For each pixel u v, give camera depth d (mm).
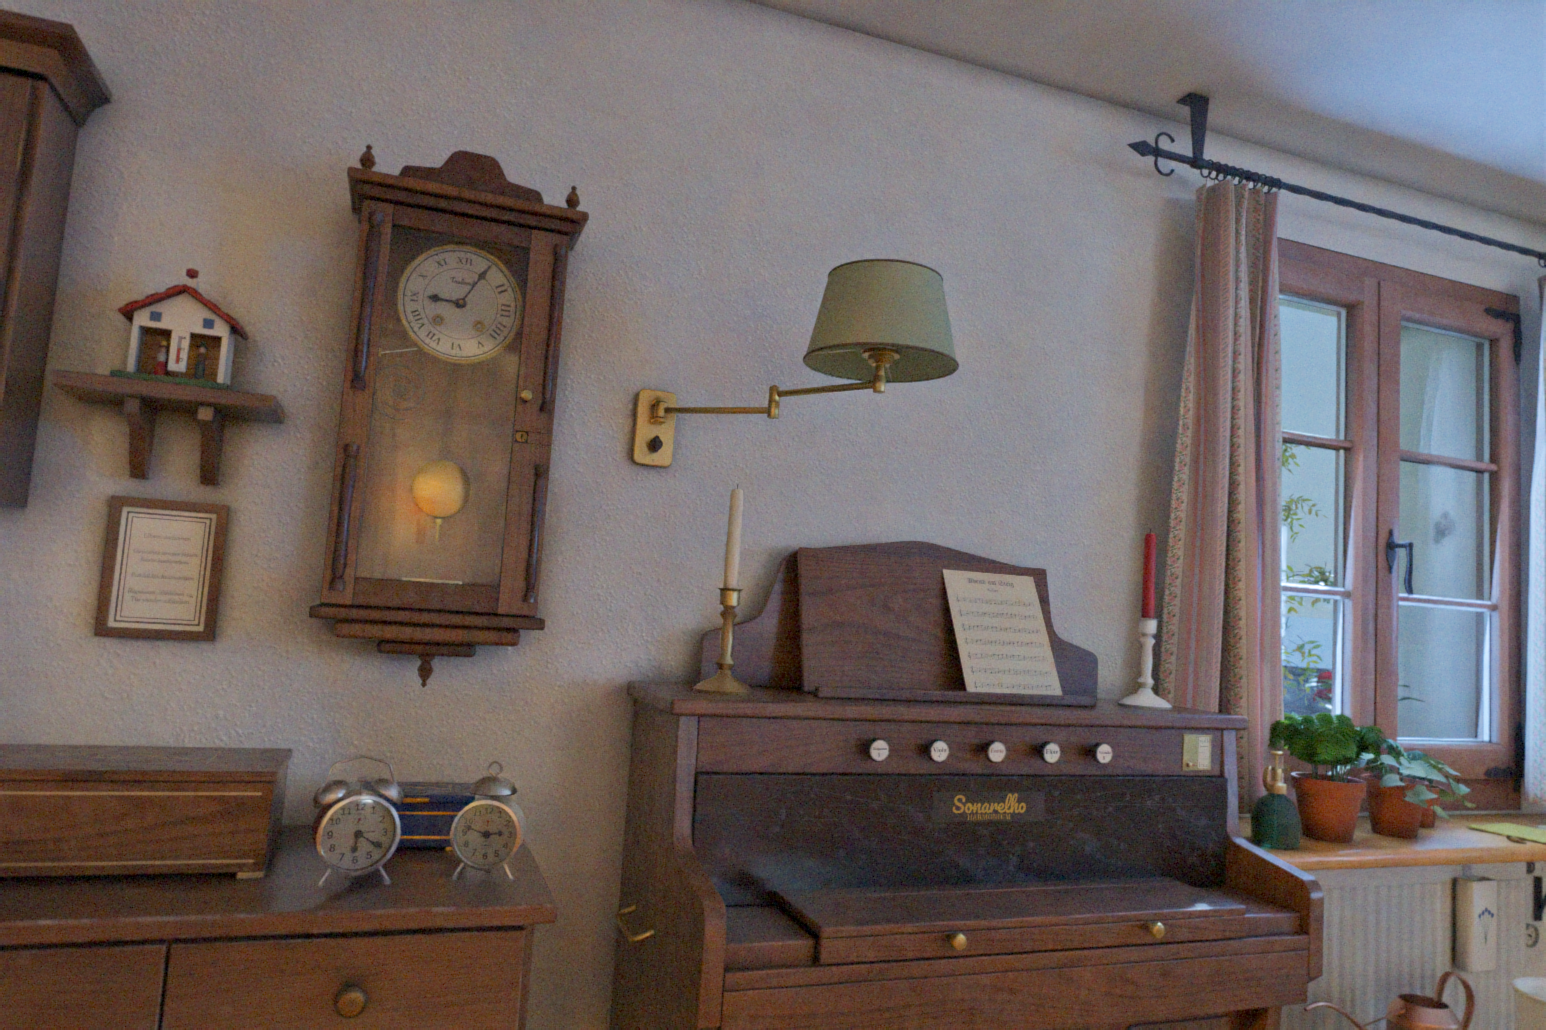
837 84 1933
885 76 1970
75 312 1475
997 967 1376
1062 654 1963
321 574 1566
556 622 1685
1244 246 2069
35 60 1328
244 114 1571
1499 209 2538
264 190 1574
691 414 1789
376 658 1586
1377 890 2133
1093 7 1827
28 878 1179
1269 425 2053
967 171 2021
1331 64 1955
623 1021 1571
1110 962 1439
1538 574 2360
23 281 1345
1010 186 2054
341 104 1621
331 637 1565
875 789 1518
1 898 1102
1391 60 1928
